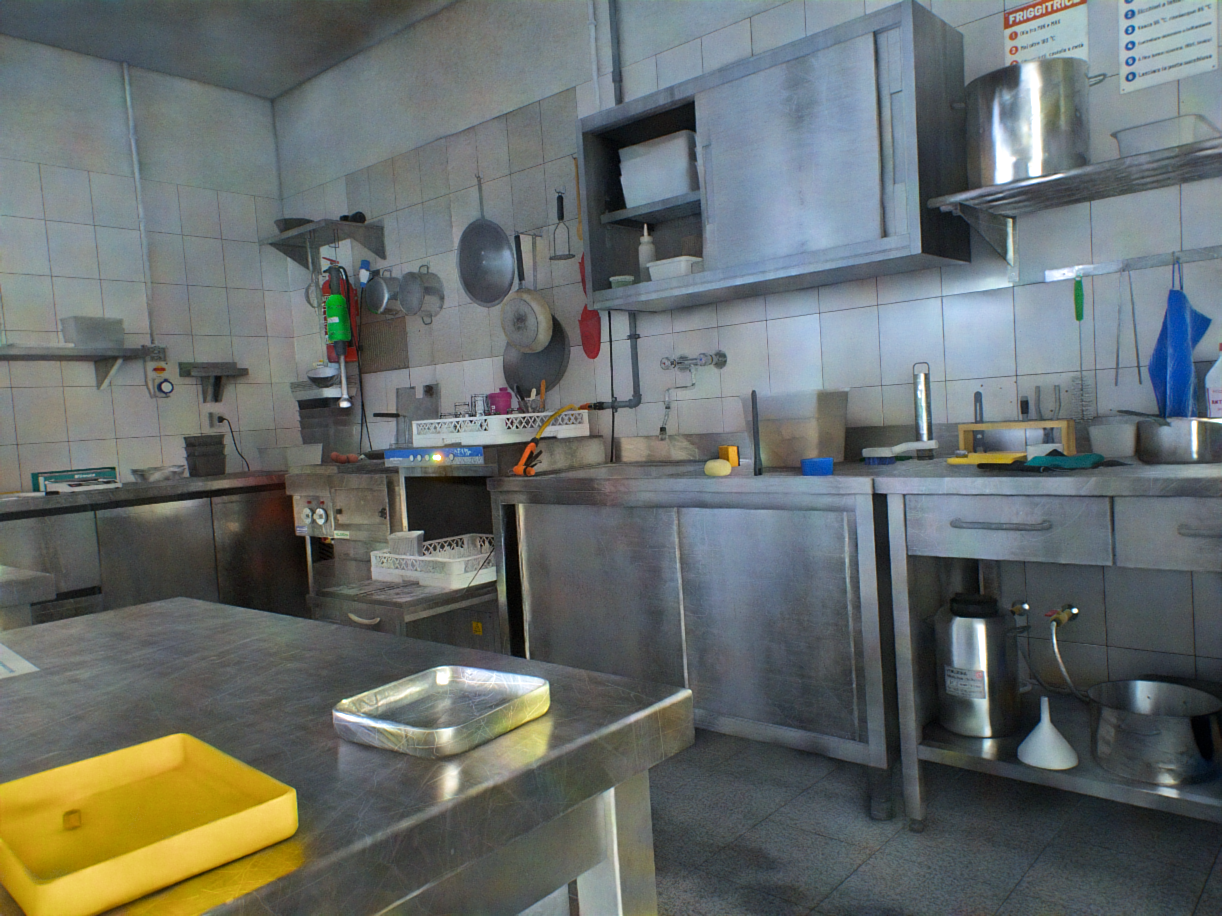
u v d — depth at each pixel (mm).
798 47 2609
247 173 4969
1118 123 2427
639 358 3541
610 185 3271
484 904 533
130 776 533
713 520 2568
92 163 4398
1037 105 2233
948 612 2288
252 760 560
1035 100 2234
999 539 2054
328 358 4625
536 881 564
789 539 2414
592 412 3724
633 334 3496
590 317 3682
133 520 3843
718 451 3304
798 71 2623
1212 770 1921
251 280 4974
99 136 4424
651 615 2718
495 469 3186
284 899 410
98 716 675
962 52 2654
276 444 5066
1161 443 2036
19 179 4173
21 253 4172
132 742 611
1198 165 2131
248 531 4213
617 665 2825
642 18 3398
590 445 3537
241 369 4782
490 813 500
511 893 549
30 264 4197
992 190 2262
